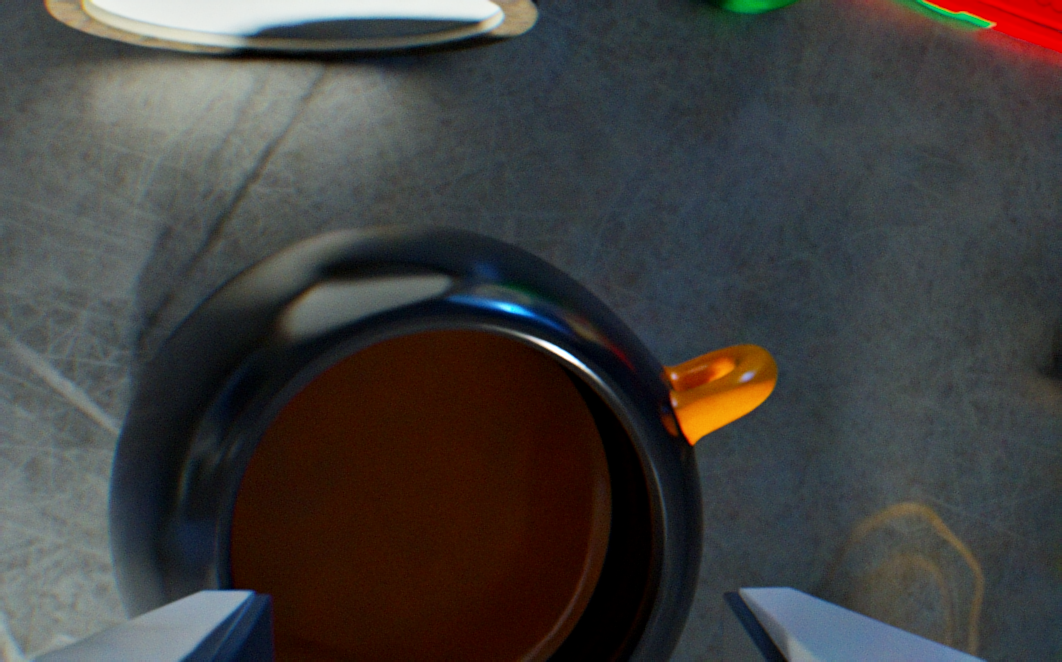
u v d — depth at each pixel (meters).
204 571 0.227
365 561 0.289
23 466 0.265
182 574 0.229
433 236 0.269
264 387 0.231
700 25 0.333
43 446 0.266
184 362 0.245
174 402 0.239
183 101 0.277
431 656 0.297
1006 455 0.379
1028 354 0.381
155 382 0.249
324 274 0.248
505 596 0.304
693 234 0.334
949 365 0.370
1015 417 0.380
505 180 0.312
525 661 0.306
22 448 0.264
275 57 0.286
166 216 0.277
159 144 0.275
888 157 0.358
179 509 0.229
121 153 0.272
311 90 0.290
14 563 0.264
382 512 0.291
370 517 0.290
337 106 0.293
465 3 0.257
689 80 0.332
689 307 0.335
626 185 0.326
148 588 0.237
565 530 0.310
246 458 0.229
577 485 0.311
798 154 0.346
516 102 0.312
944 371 0.369
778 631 0.153
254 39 0.277
